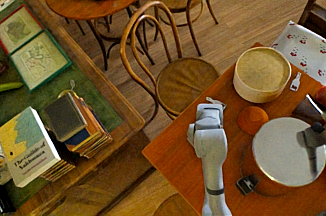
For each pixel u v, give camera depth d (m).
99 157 1.053
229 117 1.059
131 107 1.130
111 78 2.141
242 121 1.010
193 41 1.976
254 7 2.197
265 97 1.014
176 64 1.549
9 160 0.833
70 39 1.359
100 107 1.148
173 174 1.001
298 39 1.332
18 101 1.240
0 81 1.315
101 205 1.532
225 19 2.195
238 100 1.083
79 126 0.883
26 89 1.262
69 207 1.222
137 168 1.489
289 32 1.380
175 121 1.091
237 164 0.977
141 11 1.177
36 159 0.818
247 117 0.998
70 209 1.248
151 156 1.046
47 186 1.036
